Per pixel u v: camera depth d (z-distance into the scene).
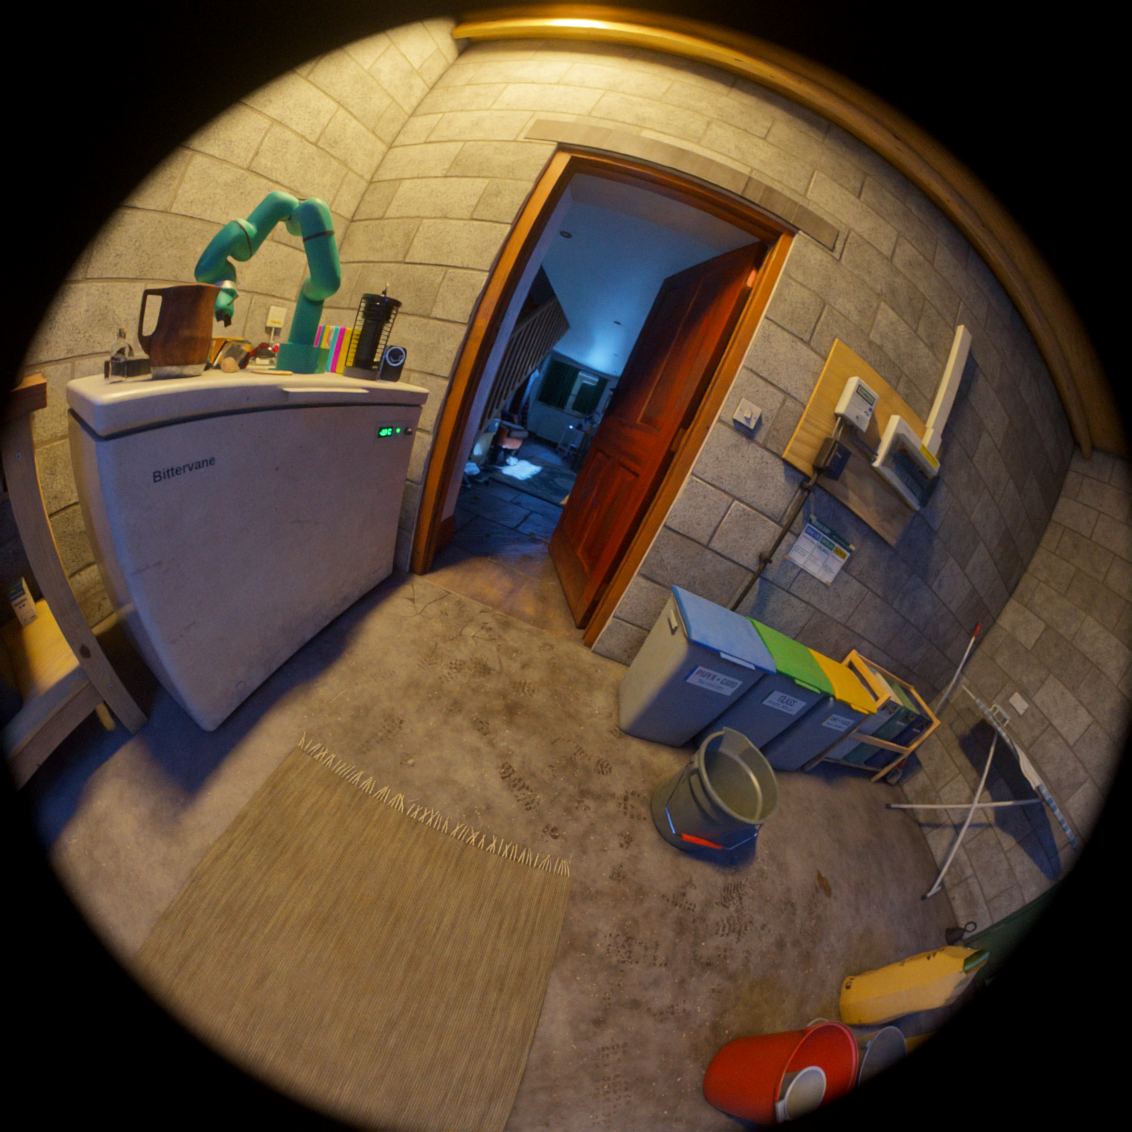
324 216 0.294
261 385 0.382
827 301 0.652
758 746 1.128
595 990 0.373
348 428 0.703
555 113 0.387
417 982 0.298
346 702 0.815
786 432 0.931
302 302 0.465
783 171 0.390
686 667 0.935
